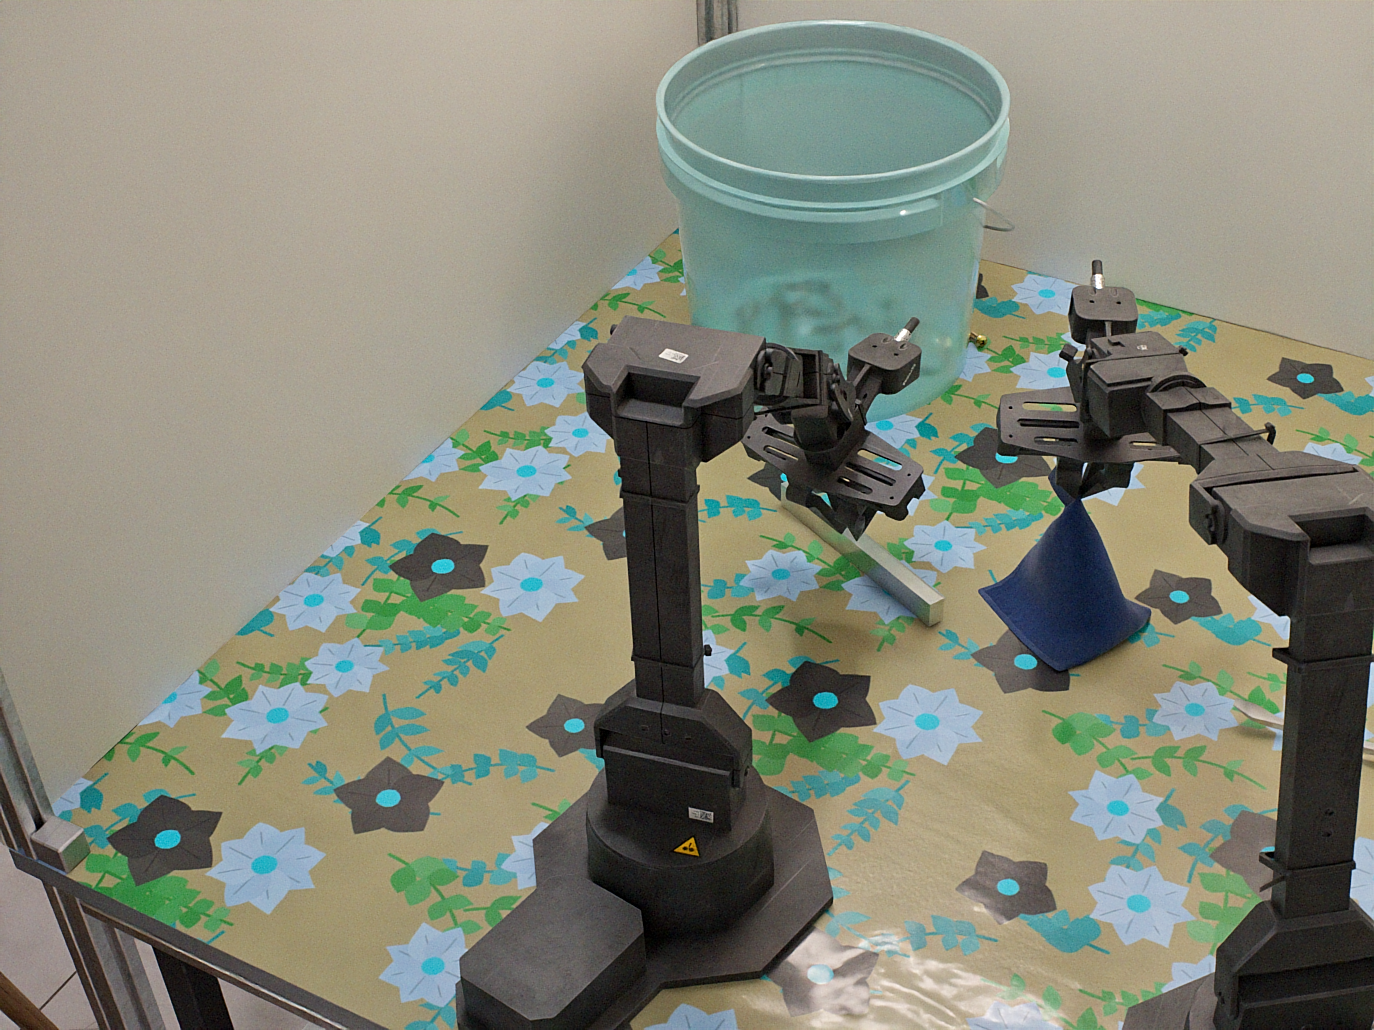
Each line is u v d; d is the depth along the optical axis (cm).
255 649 167.3
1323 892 117.9
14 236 132.5
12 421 137.9
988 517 177.5
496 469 185.0
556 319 199.8
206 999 204.3
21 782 146.7
